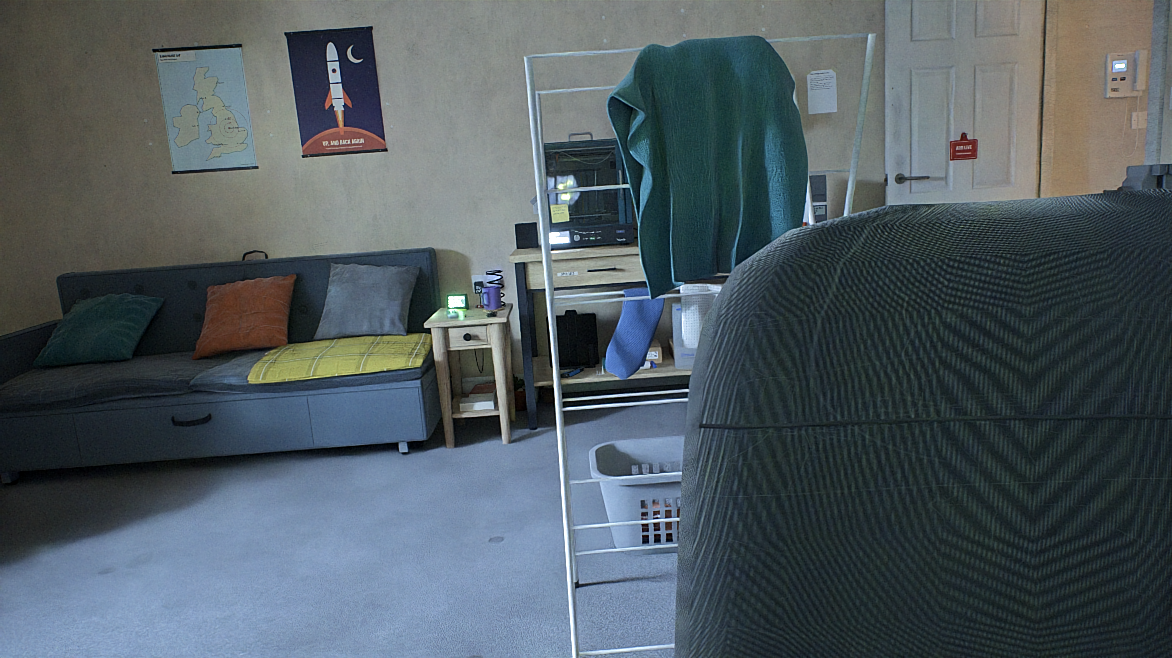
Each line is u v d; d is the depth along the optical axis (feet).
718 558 1.526
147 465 11.033
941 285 1.476
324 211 12.805
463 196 12.843
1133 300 1.410
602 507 8.455
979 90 12.212
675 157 4.429
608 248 11.000
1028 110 12.310
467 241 12.977
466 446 10.884
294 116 12.520
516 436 11.180
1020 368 1.456
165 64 12.295
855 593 1.502
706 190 4.490
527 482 9.350
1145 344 1.407
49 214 12.654
